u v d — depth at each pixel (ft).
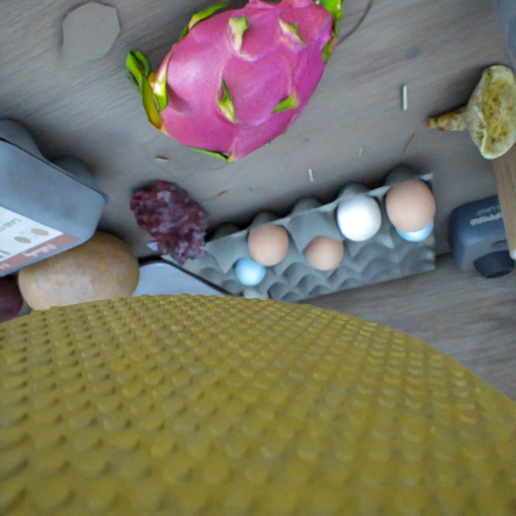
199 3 0.689
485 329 1.875
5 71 0.769
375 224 1.232
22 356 0.203
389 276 2.044
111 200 1.043
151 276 1.716
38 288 1.189
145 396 0.179
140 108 0.904
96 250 1.239
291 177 1.232
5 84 0.795
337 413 0.179
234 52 0.592
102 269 1.232
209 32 0.613
